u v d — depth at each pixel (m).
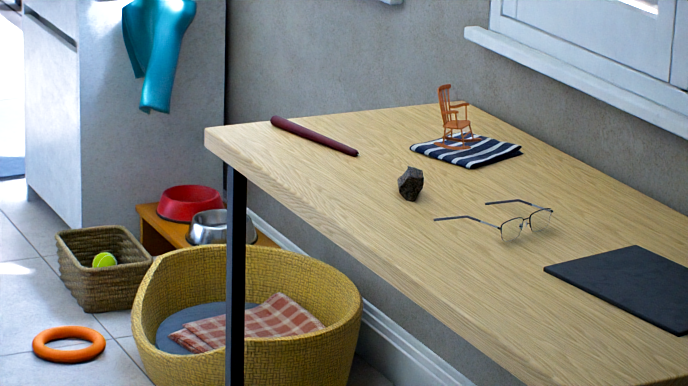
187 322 4.138
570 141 3.273
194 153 4.767
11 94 6.257
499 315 2.491
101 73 4.566
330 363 3.853
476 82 3.562
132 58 4.587
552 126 3.323
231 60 4.731
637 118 3.068
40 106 4.905
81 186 4.642
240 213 3.349
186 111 4.716
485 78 3.528
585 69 3.200
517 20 3.410
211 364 3.786
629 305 2.522
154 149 4.708
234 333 3.428
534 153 3.245
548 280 2.629
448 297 2.550
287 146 3.229
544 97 3.336
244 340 3.756
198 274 4.284
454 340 3.778
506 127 3.401
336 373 3.894
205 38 4.673
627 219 2.908
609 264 2.680
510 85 3.444
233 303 3.406
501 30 3.451
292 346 3.764
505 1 3.431
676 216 2.932
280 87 4.456
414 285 2.621
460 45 3.603
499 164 3.172
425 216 2.886
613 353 2.375
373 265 2.738
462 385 3.752
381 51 3.927
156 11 4.505
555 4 3.272
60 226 4.958
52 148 4.843
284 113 4.452
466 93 3.605
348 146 3.192
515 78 3.423
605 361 2.348
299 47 4.322
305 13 4.267
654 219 2.913
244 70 4.657
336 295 4.133
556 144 3.318
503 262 2.695
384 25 3.898
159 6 4.506
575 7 3.213
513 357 2.381
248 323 4.088
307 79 4.302
